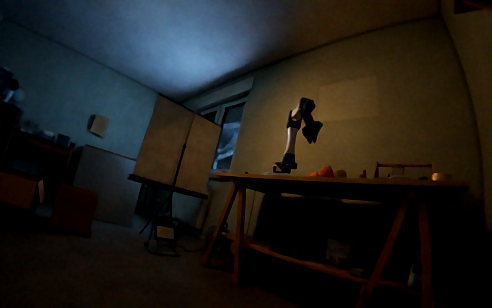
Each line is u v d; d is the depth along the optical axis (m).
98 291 0.693
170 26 2.280
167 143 2.142
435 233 0.957
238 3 1.814
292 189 1.511
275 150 2.174
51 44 2.580
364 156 1.483
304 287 1.401
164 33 2.421
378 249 1.196
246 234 1.943
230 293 1.097
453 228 0.880
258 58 2.644
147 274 1.060
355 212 1.406
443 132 1.070
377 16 1.497
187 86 3.783
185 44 2.605
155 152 2.046
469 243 0.777
